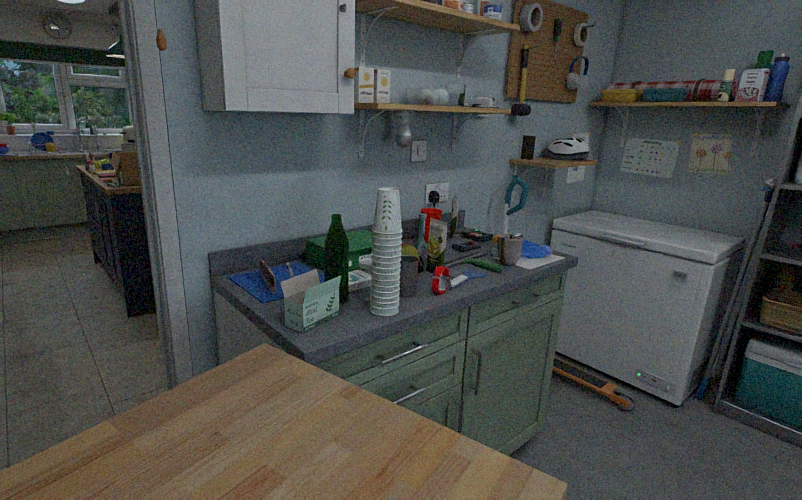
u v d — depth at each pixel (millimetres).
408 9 1477
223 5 1107
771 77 2089
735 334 2170
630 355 2433
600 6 2516
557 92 2402
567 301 2672
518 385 1753
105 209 3144
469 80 1982
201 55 1238
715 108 2415
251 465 648
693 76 2468
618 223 2587
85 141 5346
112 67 5409
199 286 1419
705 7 2379
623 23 2695
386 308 1180
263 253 1518
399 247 1154
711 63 2398
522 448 2007
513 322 1597
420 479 632
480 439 1662
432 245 1480
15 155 4498
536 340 1760
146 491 599
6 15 4662
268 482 619
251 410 766
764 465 1950
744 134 2338
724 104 2145
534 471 653
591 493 1776
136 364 2567
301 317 1072
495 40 2028
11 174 4549
